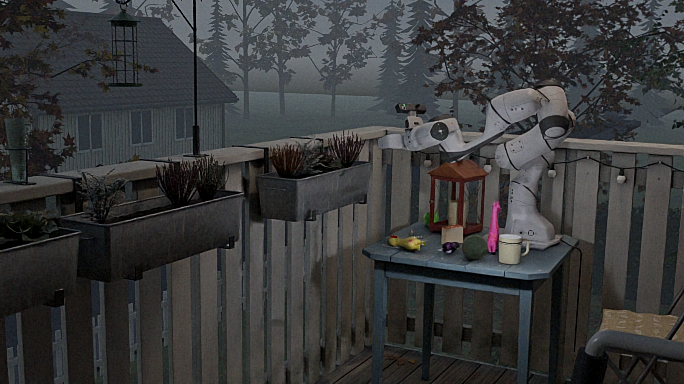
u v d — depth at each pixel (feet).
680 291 9.843
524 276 8.782
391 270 9.695
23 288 5.666
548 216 11.341
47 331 6.758
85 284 7.101
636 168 10.754
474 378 11.864
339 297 11.649
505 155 10.010
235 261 9.144
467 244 9.253
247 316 9.536
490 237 9.629
